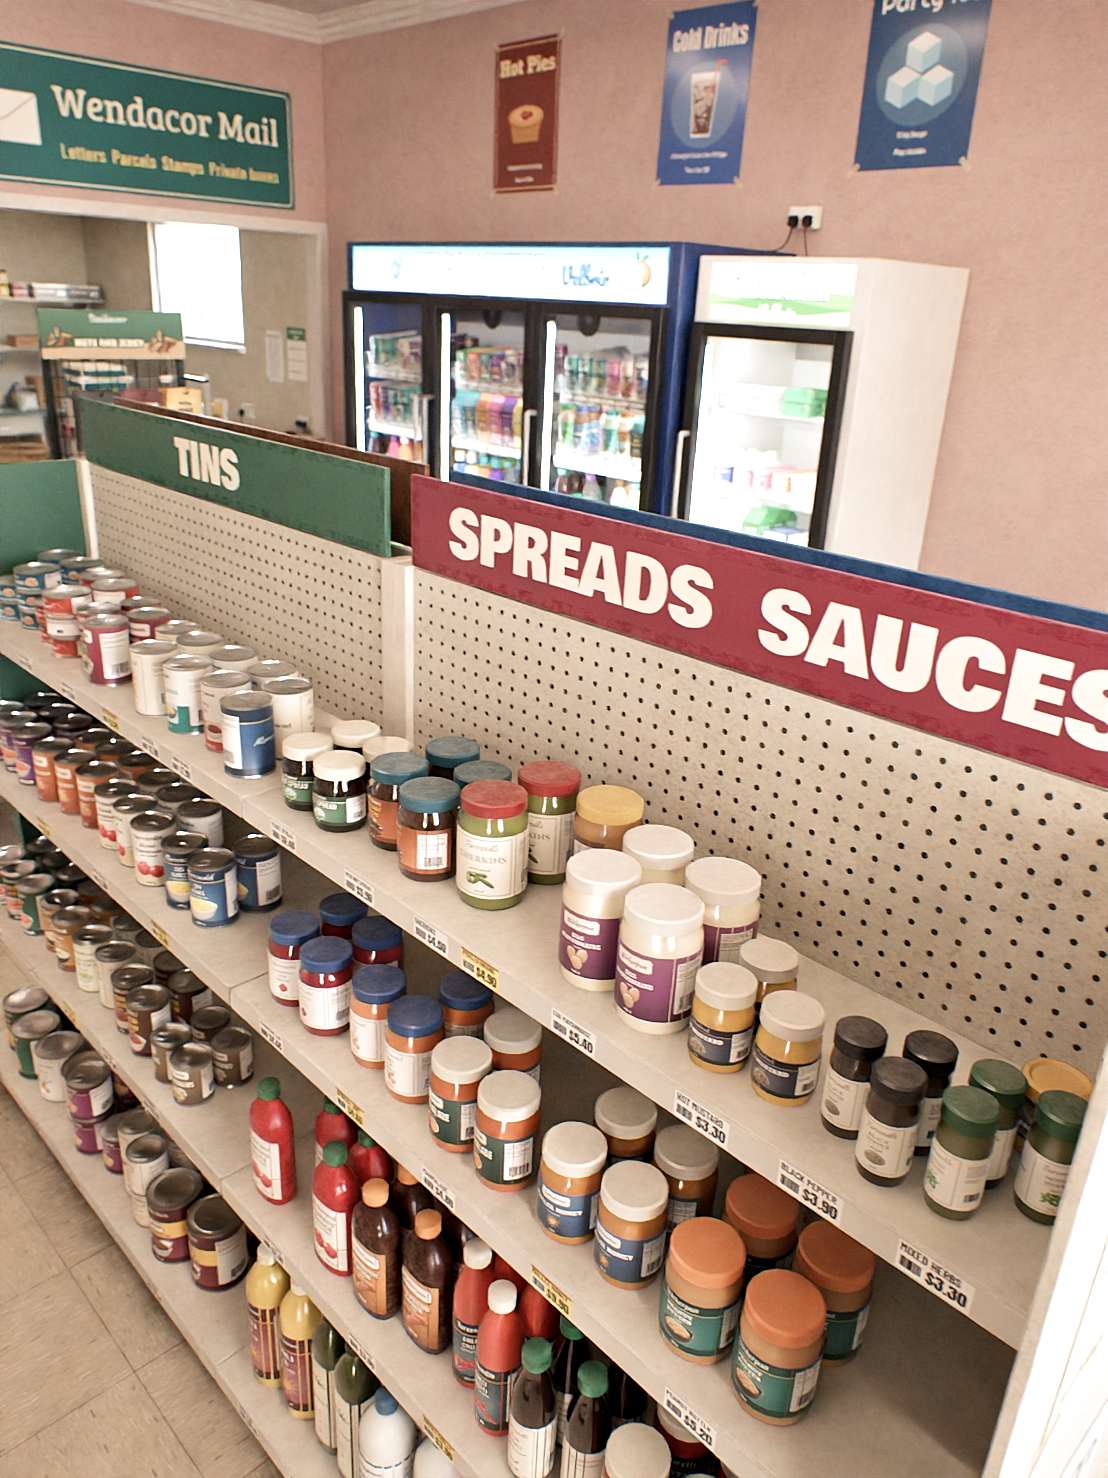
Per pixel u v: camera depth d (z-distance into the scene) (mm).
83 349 3726
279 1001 1568
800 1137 944
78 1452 1816
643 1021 1062
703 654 1212
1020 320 3490
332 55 5618
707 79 4094
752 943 1067
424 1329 1424
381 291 4725
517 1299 1399
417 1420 1383
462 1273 1352
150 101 5166
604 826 1228
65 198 5033
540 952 1193
